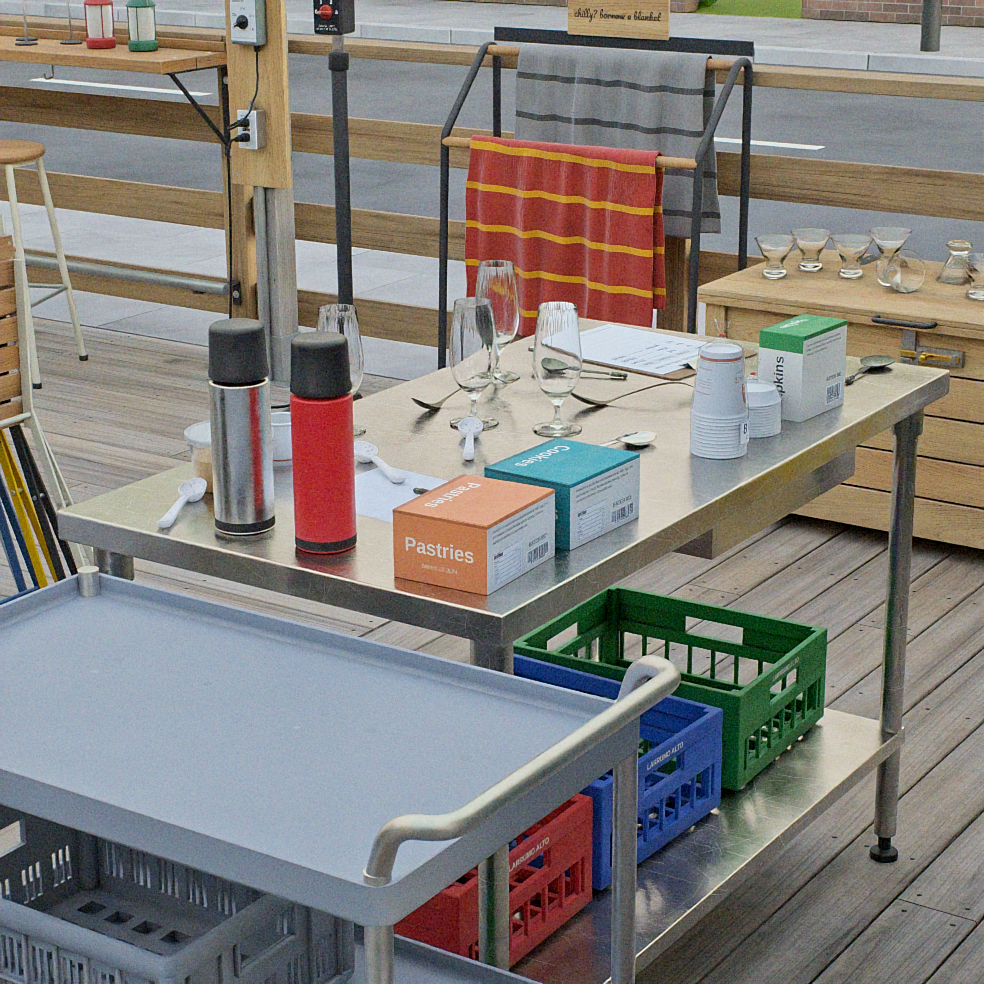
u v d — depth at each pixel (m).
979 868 3.639
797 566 5.079
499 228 5.886
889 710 3.579
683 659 4.533
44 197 6.807
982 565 5.075
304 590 2.569
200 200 6.959
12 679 2.270
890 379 3.378
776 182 5.778
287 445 2.950
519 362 3.500
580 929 2.971
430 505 2.517
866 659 4.525
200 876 2.430
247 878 1.862
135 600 2.486
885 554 5.154
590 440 3.068
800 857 3.681
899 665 3.554
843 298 5.109
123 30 6.883
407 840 1.766
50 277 7.441
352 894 1.796
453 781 2.024
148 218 7.109
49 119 7.246
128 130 7.056
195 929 2.436
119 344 7.228
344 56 5.906
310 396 2.549
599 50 5.813
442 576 2.494
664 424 3.144
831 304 5.054
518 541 2.513
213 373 2.627
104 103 7.085
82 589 2.504
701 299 5.248
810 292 5.175
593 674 3.451
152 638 2.378
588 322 3.766
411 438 3.085
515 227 5.856
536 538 2.551
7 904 2.173
